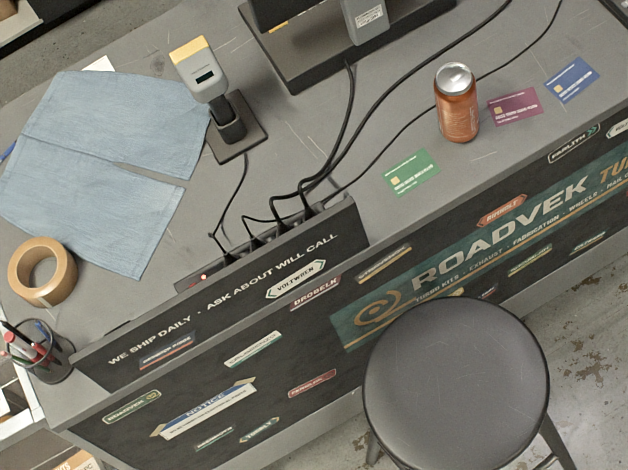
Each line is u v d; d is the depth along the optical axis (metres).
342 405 2.235
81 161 1.757
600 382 2.352
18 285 1.622
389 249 1.684
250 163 1.689
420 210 1.590
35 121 1.811
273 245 1.435
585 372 2.370
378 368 1.713
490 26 1.711
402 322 1.739
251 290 1.504
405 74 1.696
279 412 2.072
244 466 2.257
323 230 1.461
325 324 1.810
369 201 1.614
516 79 1.657
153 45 1.839
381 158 1.643
